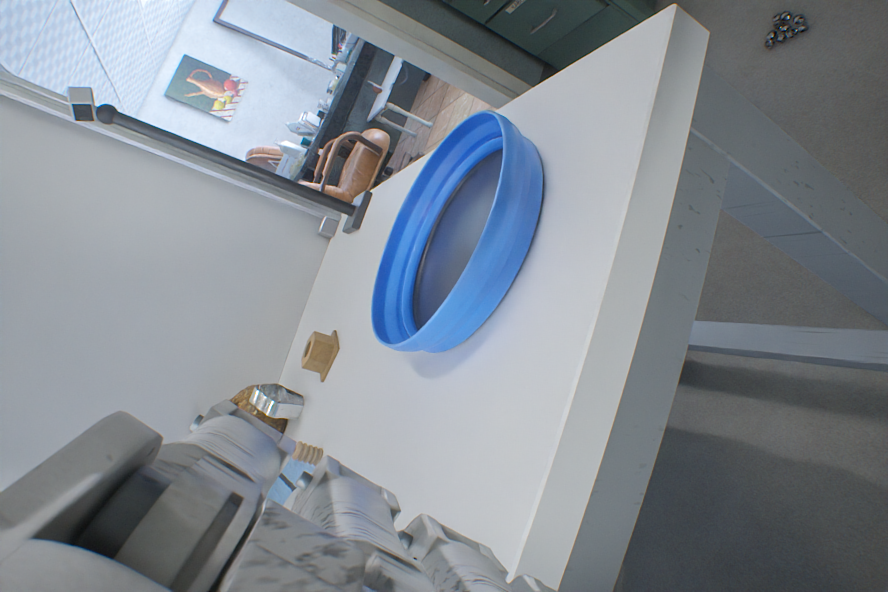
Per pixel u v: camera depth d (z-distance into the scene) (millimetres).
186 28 4825
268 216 857
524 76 2056
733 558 854
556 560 214
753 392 942
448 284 359
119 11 3246
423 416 332
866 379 769
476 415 276
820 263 364
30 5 2250
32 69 2498
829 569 718
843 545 714
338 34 3959
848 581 692
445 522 263
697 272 262
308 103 5360
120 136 733
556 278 256
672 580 940
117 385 762
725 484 924
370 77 4013
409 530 89
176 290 798
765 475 862
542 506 211
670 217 253
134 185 769
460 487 264
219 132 4997
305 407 627
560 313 243
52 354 723
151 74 4583
